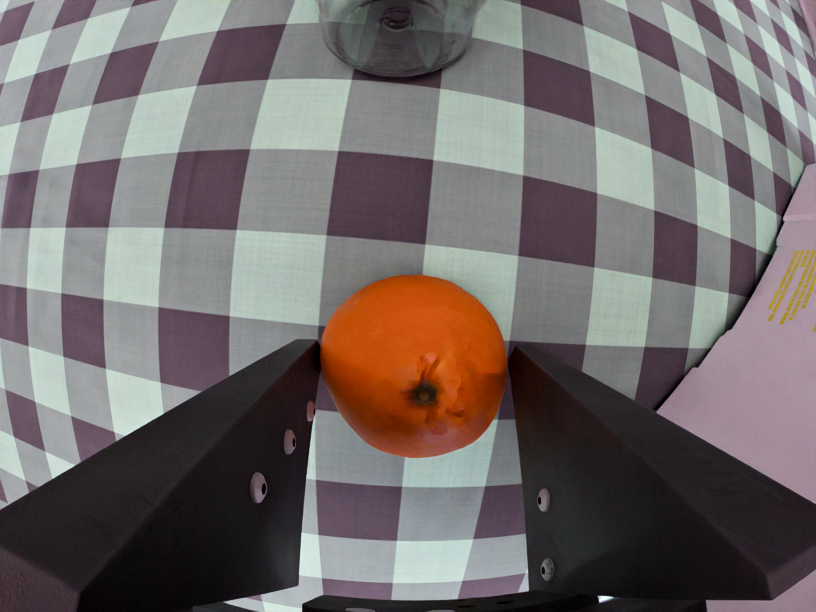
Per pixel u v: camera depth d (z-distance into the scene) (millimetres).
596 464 53
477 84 135
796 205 152
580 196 143
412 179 135
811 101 171
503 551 151
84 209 116
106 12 105
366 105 130
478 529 148
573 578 50
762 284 148
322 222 132
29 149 106
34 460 116
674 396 148
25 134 104
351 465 139
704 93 150
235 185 126
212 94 121
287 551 65
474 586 151
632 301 149
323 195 131
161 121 119
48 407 117
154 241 123
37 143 106
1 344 110
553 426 75
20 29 93
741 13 154
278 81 125
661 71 145
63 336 118
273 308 132
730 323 161
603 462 51
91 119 112
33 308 114
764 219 162
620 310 149
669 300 152
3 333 110
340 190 132
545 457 77
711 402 124
